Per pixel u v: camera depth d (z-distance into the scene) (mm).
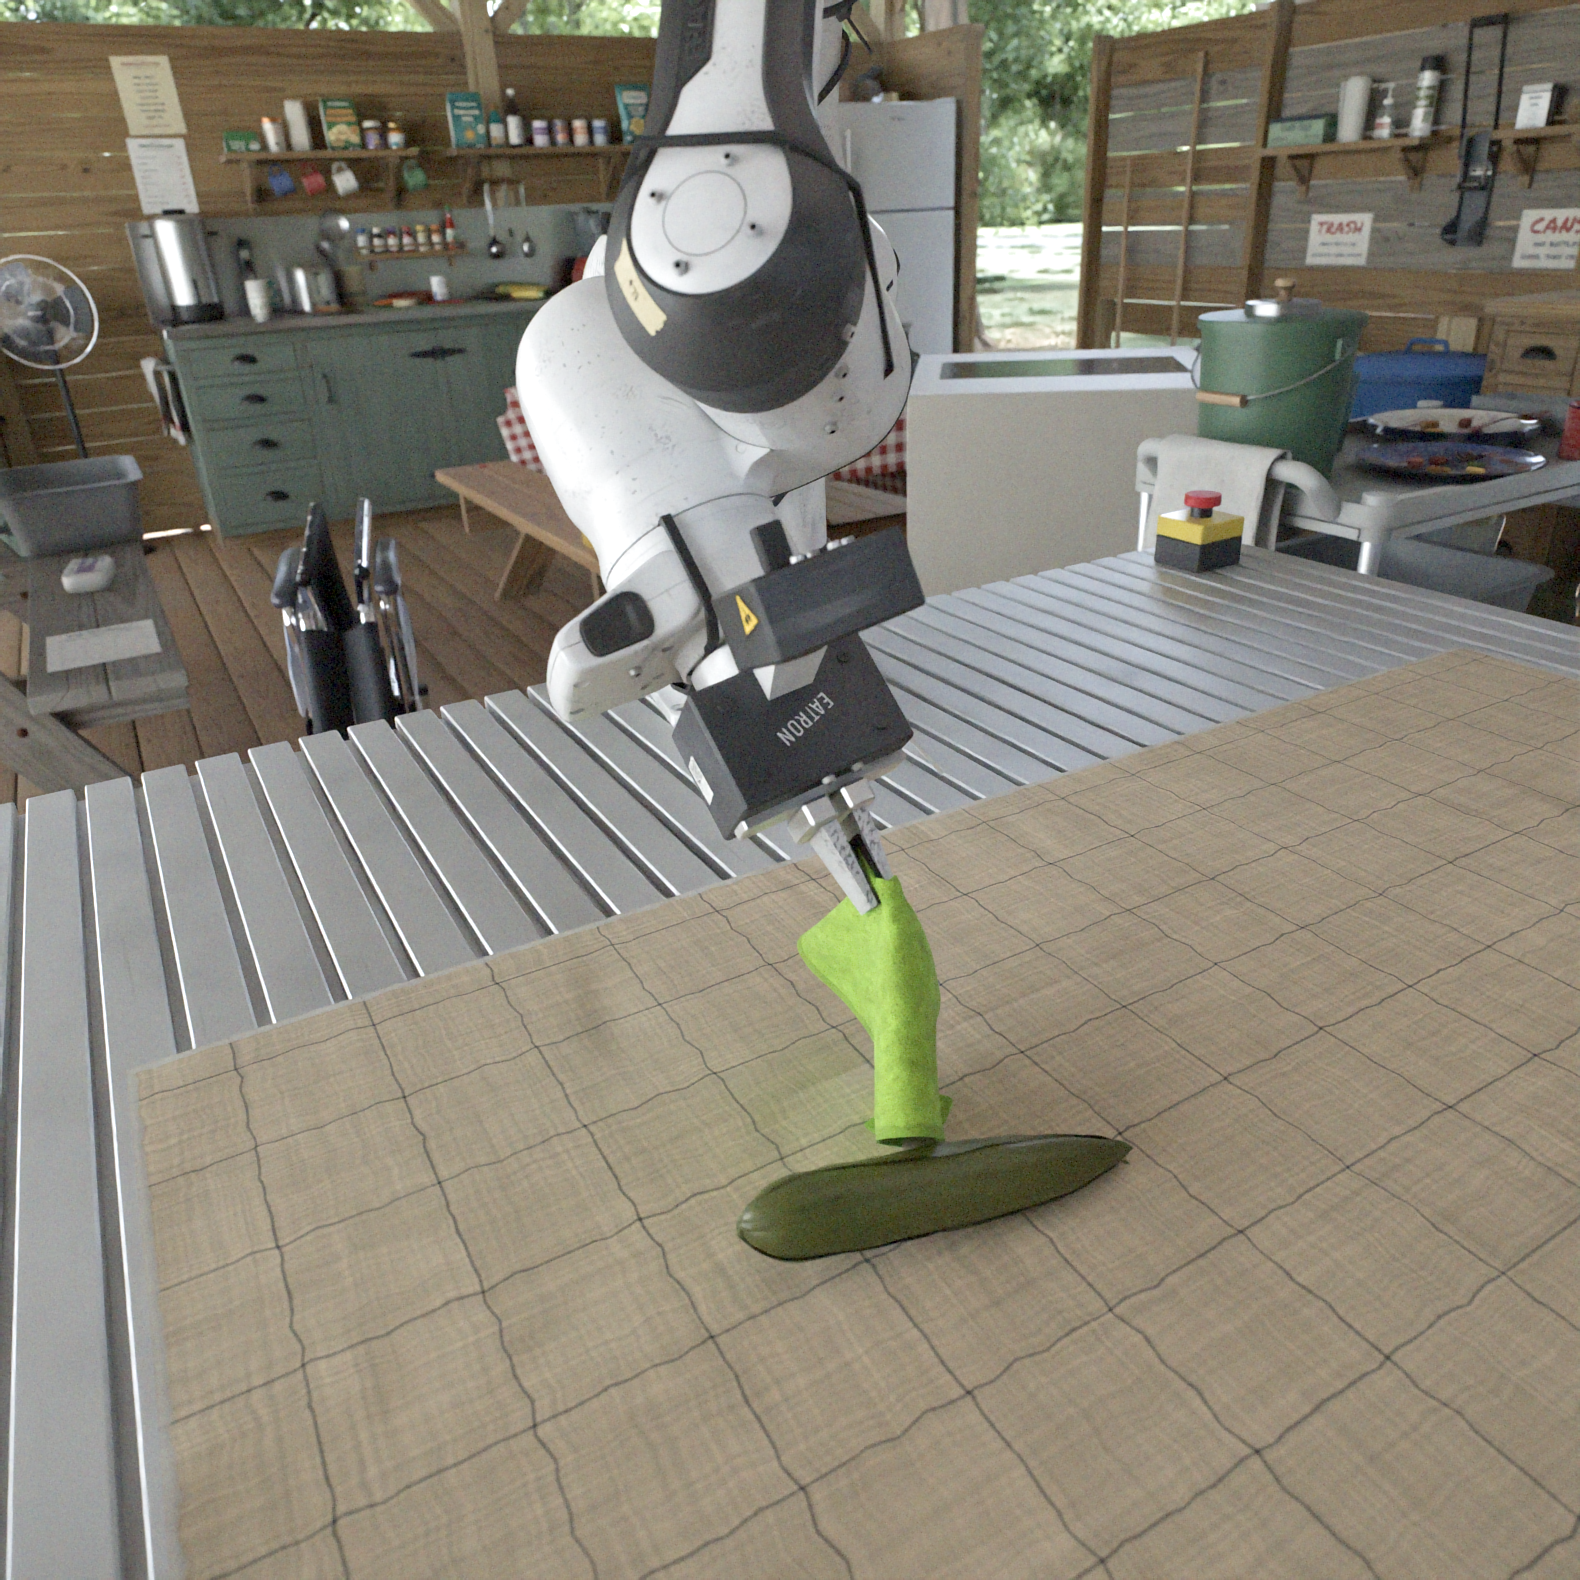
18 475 3658
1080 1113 559
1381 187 4238
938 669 1100
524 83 5589
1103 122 5187
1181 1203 506
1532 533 3554
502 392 5474
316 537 2170
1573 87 3646
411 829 857
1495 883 724
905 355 545
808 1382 437
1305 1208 501
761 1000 649
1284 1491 393
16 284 4674
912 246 6074
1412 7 3992
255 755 987
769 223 420
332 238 5390
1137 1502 392
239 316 5264
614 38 5714
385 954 709
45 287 4963
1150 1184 517
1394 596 1236
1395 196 4203
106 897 784
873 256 464
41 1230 522
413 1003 660
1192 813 822
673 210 428
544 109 5672
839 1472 405
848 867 518
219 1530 396
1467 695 989
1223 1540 379
